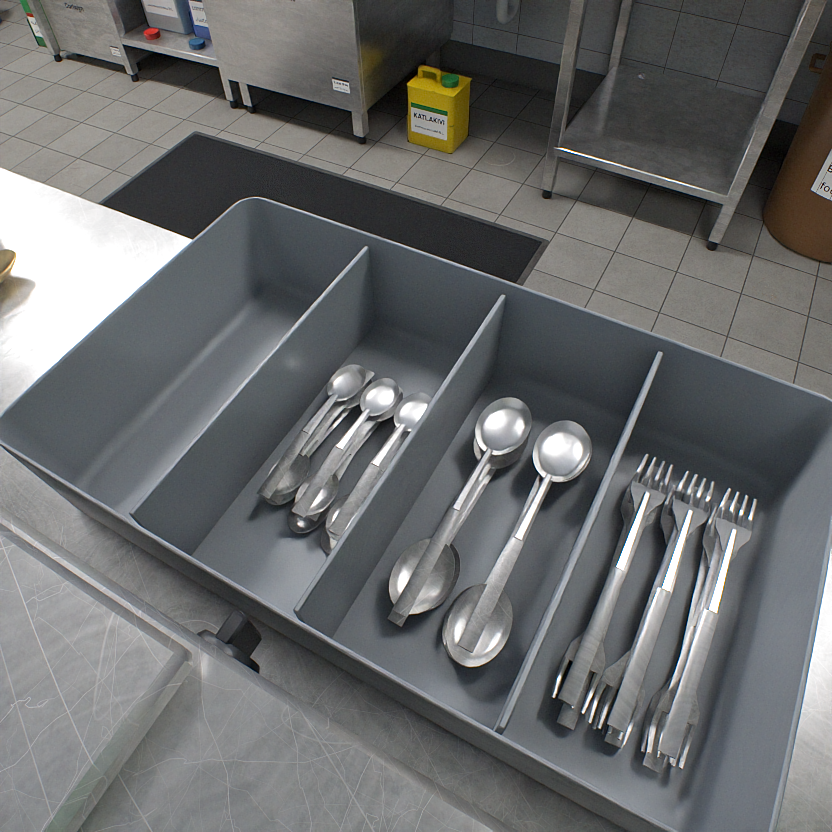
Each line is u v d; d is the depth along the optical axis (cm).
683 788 35.4
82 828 14.4
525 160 225.9
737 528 42.4
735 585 42.6
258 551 44.8
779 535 41.5
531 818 35.2
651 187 215.6
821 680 39.1
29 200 71.1
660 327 176.6
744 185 174.8
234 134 240.2
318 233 53.0
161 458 49.5
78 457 47.4
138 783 15.0
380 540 42.3
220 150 232.7
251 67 226.3
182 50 241.9
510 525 45.6
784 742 28.7
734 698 36.4
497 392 52.8
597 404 51.0
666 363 44.6
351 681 39.9
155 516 38.9
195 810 14.6
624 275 189.3
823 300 182.2
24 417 42.0
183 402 52.8
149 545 39.2
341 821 14.5
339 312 50.5
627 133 199.9
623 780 35.9
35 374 55.4
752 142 165.2
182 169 225.9
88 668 15.3
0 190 72.5
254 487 47.9
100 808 14.6
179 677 15.8
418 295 52.4
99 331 45.1
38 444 43.7
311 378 50.7
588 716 36.5
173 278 49.8
